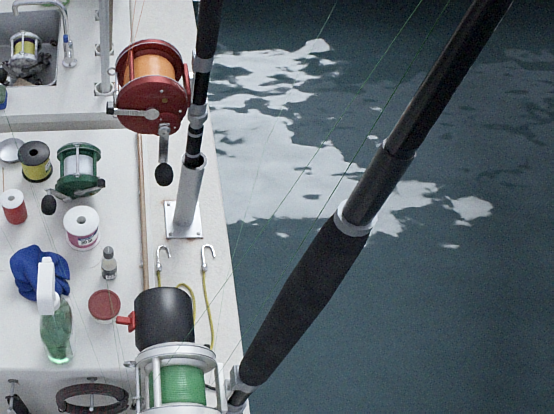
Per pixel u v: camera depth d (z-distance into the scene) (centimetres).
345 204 28.6
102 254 114.6
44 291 80.9
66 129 140.4
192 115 92.9
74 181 112.1
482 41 17.7
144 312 65.6
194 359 61.6
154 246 123.0
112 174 125.0
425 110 20.9
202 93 88.0
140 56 86.3
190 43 156.8
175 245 122.8
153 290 66.1
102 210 120.2
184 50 155.4
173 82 81.6
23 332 106.9
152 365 61.4
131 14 165.5
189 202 115.2
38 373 108.4
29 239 117.6
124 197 121.6
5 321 108.3
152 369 63.3
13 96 138.5
